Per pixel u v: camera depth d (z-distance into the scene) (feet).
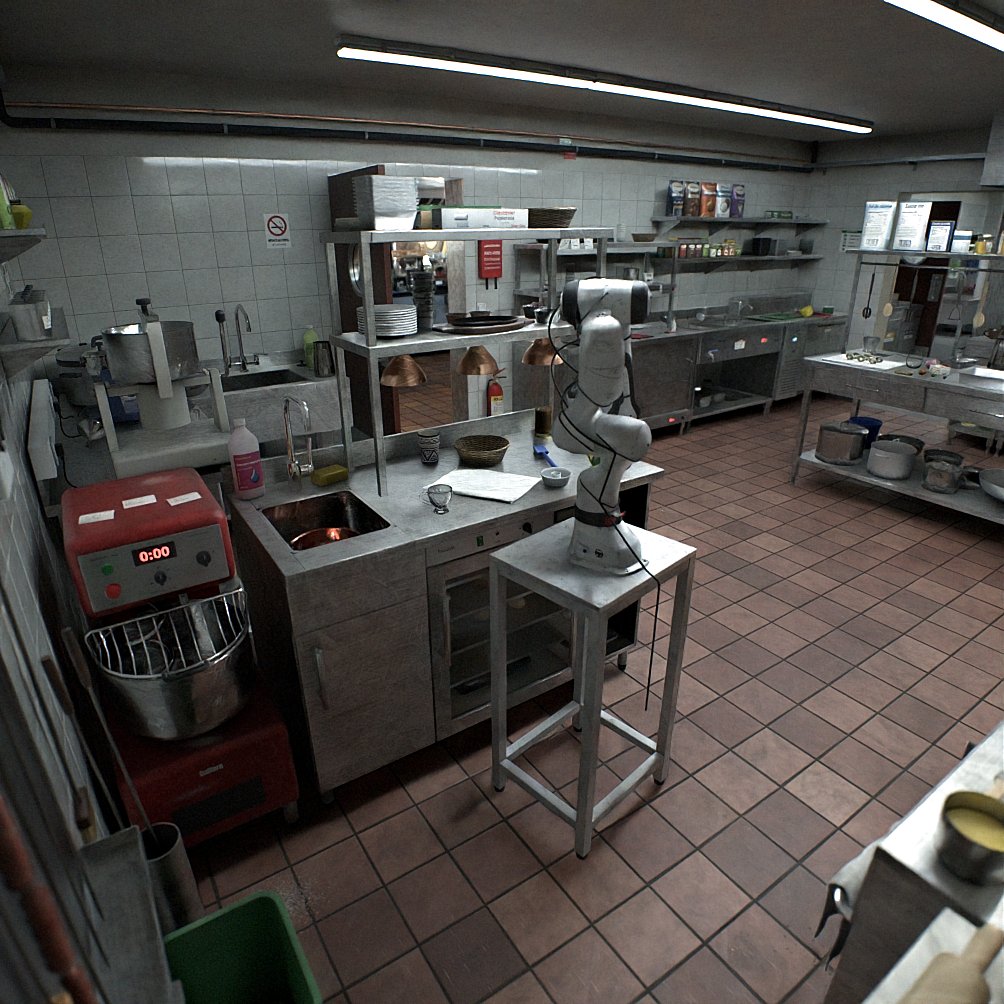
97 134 10.803
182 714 5.254
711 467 16.158
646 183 17.694
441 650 6.588
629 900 5.709
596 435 5.260
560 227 7.234
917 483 13.054
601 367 4.956
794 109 14.915
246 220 12.560
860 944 3.079
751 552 11.913
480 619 7.606
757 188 20.184
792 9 8.214
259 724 5.827
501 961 5.223
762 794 6.776
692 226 19.164
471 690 7.616
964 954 2.280
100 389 7.187
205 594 6.438
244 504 6.711
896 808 6.537
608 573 5.460
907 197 19.578
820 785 6.859
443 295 30.089
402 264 48.822
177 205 11.824
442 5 8.147
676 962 5.183
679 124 17.677
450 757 7.363
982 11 7.795
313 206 13.163
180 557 5.343
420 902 5.721
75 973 2.174
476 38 9.627
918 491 12.654
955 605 10.103
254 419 11.754
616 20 8.801
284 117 12.183
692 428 19.305
